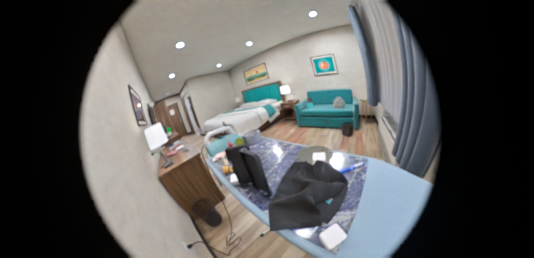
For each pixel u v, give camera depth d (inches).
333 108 91.87
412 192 3.76
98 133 6.68
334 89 99.97
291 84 139.45
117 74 15.61
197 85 167.30
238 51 120.77
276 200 11.01
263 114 124.60
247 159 12.34
